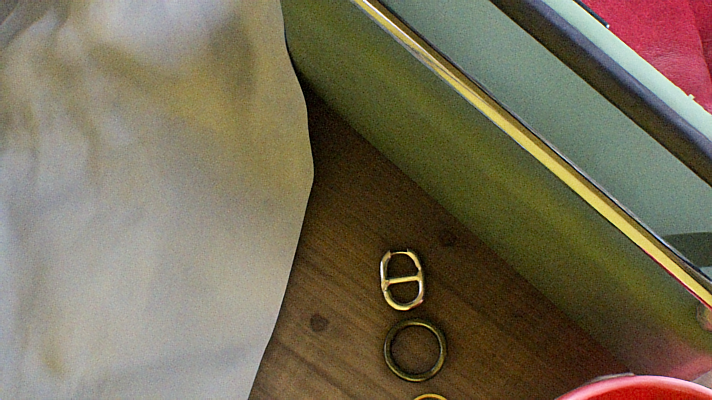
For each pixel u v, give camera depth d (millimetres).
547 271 546
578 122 491
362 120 575
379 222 605
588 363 591
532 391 589
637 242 465
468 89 476
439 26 499
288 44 574
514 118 473
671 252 463
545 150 471
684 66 586
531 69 496
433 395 585
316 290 599
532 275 570
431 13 500
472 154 498
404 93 502
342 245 603
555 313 596
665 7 612
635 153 489
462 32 499
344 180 609
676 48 601
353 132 614
